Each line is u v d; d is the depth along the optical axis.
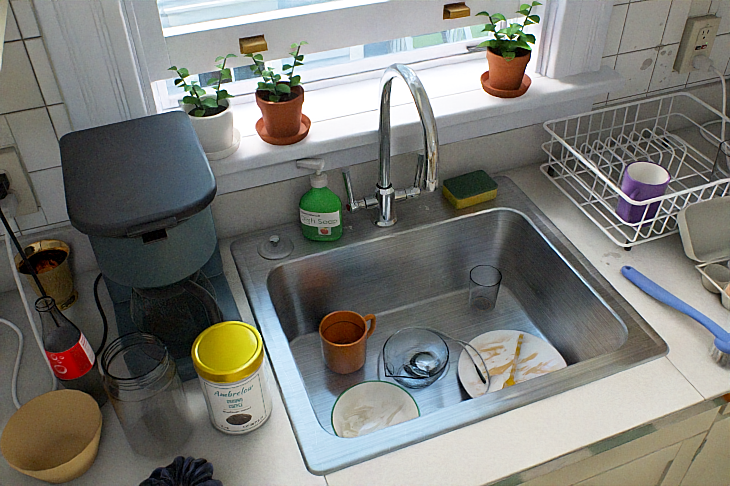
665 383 0.998
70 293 1.145
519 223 1.332
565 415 0.959
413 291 1.380
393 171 1.325
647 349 1.046
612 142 1.500
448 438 0.934
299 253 1.238
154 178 0.881
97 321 1.118
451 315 1.374
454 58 1.410
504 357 1.280
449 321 1.361
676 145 1.459
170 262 0.874
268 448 0.927
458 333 1.336
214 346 0.894
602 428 0.941
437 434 0.937
